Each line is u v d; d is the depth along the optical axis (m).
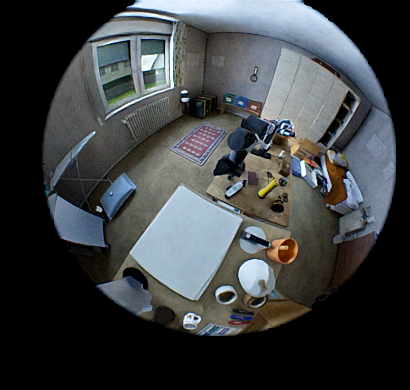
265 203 0.579
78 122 0.434
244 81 2.220
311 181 1.452
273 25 0.572
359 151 0.993
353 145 1.242
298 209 1.218
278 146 1.005
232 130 2.383
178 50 1.130
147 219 0.937
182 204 0.464
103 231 0.580
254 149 0.895
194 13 0.491
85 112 0.494
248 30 1.026
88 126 0.622
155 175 1.367
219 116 2.817
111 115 0.921
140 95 1.345
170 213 0.423
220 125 2.473
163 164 1.519
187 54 1.545
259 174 0.729
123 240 0.647
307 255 0.686
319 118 1.439
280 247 0.287
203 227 0.405
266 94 2.208
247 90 2.369
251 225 0.451
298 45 0.864
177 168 1.509
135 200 1.050
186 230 0.383
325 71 0.750
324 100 1.141
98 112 0.707
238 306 0.130
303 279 0.419
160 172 1.415
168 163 1.546
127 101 1.164
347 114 0.985
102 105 0.758
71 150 0.389
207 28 1.126
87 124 0.595
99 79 0.477
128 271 0.157
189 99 2.391
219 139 2.080
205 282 0.223
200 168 1.565
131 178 1.246
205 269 0.269
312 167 1.749
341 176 1.140
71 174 0.432
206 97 2.613
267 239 0.397
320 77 0.904
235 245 0.378
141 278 0.160
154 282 0.177
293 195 1.388
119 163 1.367
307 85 1.181
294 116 1.764
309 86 1.170
